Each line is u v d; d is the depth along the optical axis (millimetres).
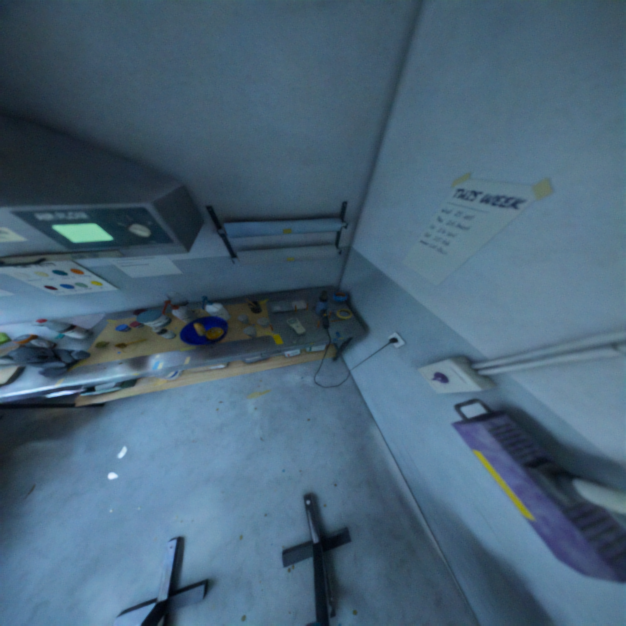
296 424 1306
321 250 871
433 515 884
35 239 378
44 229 363
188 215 554
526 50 273
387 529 944
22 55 348
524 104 288
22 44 339
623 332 247
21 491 1034
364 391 1392
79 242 399
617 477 295
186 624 747
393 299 745
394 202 604
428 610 776
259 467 1125
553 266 303
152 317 903
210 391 1481
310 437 1247
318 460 1154
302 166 607
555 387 340
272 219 754
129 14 335
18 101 391
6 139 303
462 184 399
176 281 952
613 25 211
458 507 692
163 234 421
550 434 365
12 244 377
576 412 322
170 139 488
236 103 456
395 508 1000
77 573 835
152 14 339
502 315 391
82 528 935
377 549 895
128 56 371
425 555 883
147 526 942
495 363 415
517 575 521
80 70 374
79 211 348
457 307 486
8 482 1061
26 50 345
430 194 477
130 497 1021
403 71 461
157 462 1137
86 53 359
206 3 340
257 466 1128
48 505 994
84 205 343
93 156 417
